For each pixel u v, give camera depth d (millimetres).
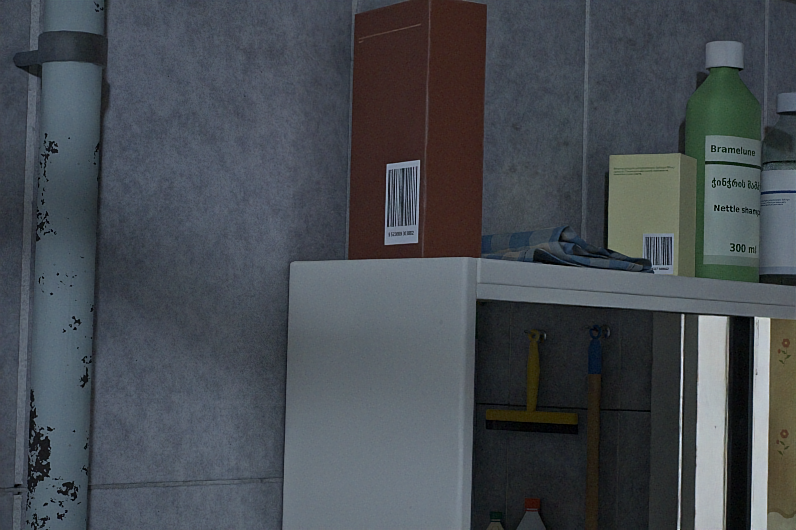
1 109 1016
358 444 1119
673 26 1488
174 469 1101
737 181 1396
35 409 968
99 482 1060
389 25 1175
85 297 973
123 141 1077
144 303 1086
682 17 1498
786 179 1450
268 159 1161
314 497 1143
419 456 1085
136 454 1080
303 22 1185
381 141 1175
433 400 1080
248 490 1144
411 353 1094
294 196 1177
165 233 1099
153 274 1092
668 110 1481
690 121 1407
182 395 1107
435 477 1075
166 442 1097
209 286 1123
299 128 1181
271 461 1159
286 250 1171
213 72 1128
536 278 1116
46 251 969
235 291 1139
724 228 1388
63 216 969
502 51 1330
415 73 1148
